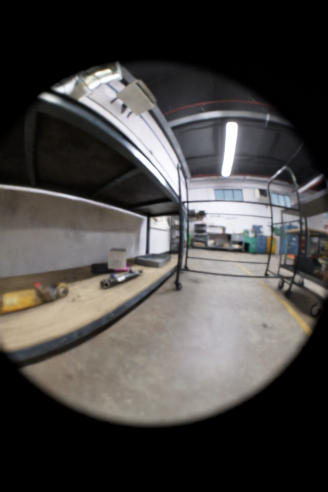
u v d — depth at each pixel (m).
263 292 0.439
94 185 0.588
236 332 0.231
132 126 1.019
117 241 1.209
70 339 0.139
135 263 0.998
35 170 0.199
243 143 1.289
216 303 0.518
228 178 3.273
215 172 3.658
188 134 1.889
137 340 0.287
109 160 0.355
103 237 1.021
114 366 0.144
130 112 0.819
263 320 0.201
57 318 0.162
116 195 0.819
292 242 1.340
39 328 0.088
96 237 0.942
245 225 3.395
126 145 0.245
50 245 0.530
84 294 0.348
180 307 0.536
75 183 0.500
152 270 0.802
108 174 0.479
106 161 0.359
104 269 0.642
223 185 3.838
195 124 1.381
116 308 0.327
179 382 0.088
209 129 1.414
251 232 2.998
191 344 0.250
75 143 0.188
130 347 0.245
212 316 0.403
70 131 0.122
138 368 0.151
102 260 1.022
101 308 0.287
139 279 0.606
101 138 0.184
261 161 1.492
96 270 0.600
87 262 0.857
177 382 0.089
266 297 0.363
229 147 1.385
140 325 0.384
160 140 1.940
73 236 0.718
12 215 0.209
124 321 0.401
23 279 0.233
